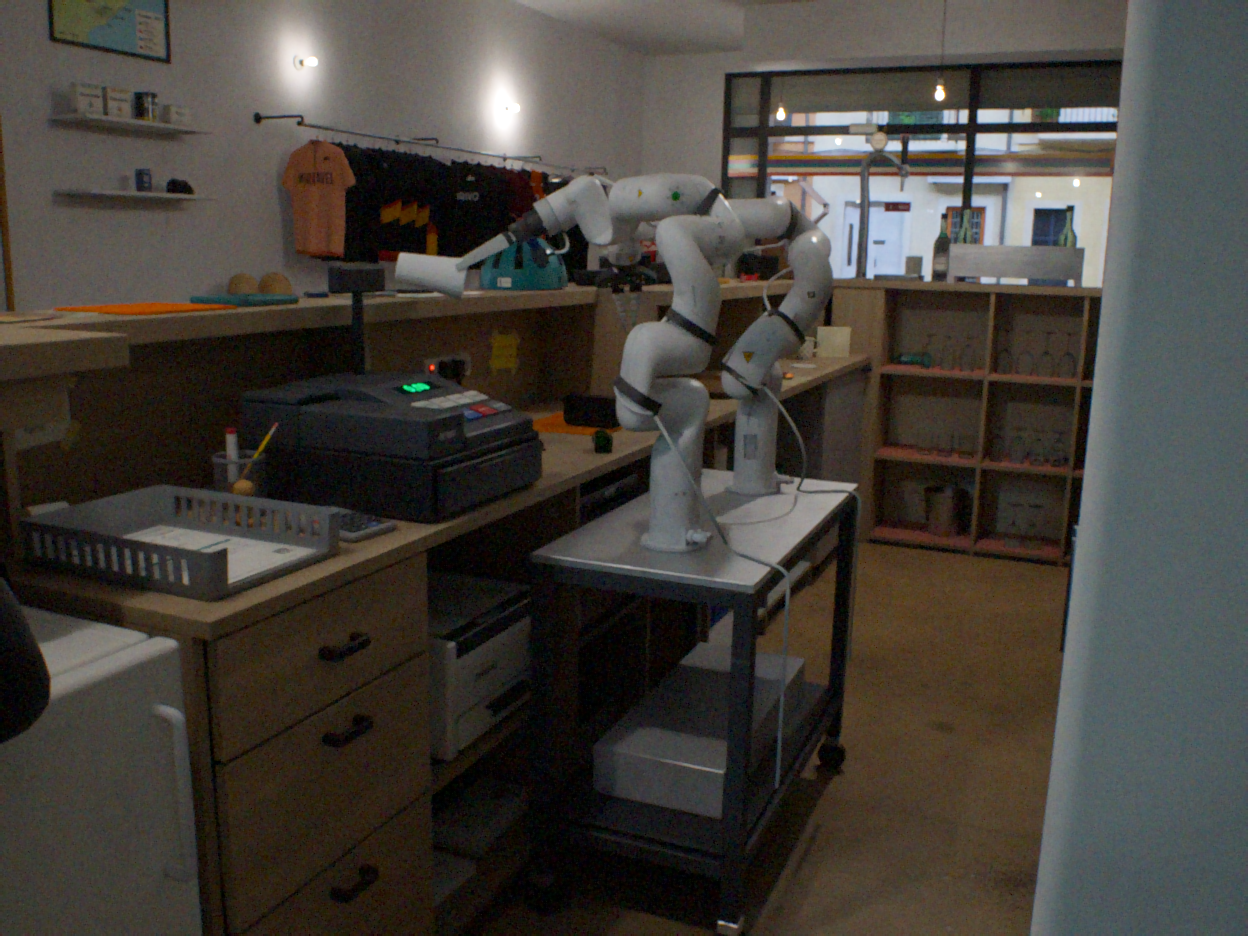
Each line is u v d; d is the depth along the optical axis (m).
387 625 1.608
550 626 2.012
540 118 9.352
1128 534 0.201
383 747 1.629
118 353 1.314
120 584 1.384
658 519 2.022
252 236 6.343
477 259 2.216
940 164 10.283
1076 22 7.800
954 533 4.890
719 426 3.651
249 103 6.204
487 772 2.420
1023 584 4.350
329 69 6.803
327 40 6.756
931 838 2.433
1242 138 0.183
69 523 1.512
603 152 10.562
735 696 1.874
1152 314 0.193
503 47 8.679
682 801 2.095
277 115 6.424
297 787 1.450
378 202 6.533
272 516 1.582
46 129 5.019
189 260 5.919
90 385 1.747
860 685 3.301
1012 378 4.551
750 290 3.682
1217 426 0.192
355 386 1.880
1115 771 0.210
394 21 7.355
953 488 4.996
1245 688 0.198
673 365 1.914
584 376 3.115
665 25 9.635
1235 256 0.186
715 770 2.057
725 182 11.129
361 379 1.978
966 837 2.438
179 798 1.212
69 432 1.716
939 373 4.669
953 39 8.158
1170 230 0.190
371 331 2.419
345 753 1.542
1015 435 4.906
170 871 1.242
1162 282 0.192
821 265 2.308
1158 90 0.187
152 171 5.620
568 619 2.264
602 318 3.077
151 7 5.485
